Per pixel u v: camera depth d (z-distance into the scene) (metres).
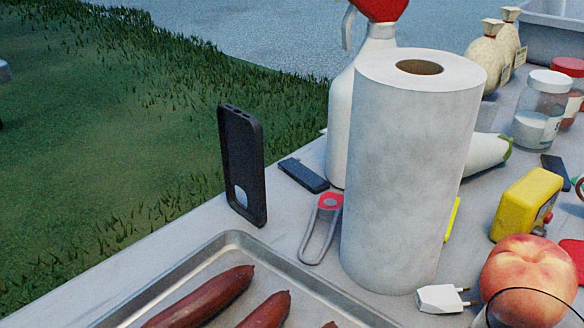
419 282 0.429
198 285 0.443
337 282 0.449
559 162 0.635
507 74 0.822
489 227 0.523
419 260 0.407
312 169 0.636
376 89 0.326
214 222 0.532
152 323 0.372
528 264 0.365
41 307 0.419
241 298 0.429
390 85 0.316
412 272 0.414
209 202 0.567
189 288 0.440
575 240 0.500
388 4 0.474
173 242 0.501
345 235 0.440
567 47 0.970
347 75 0.518
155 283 0.425
